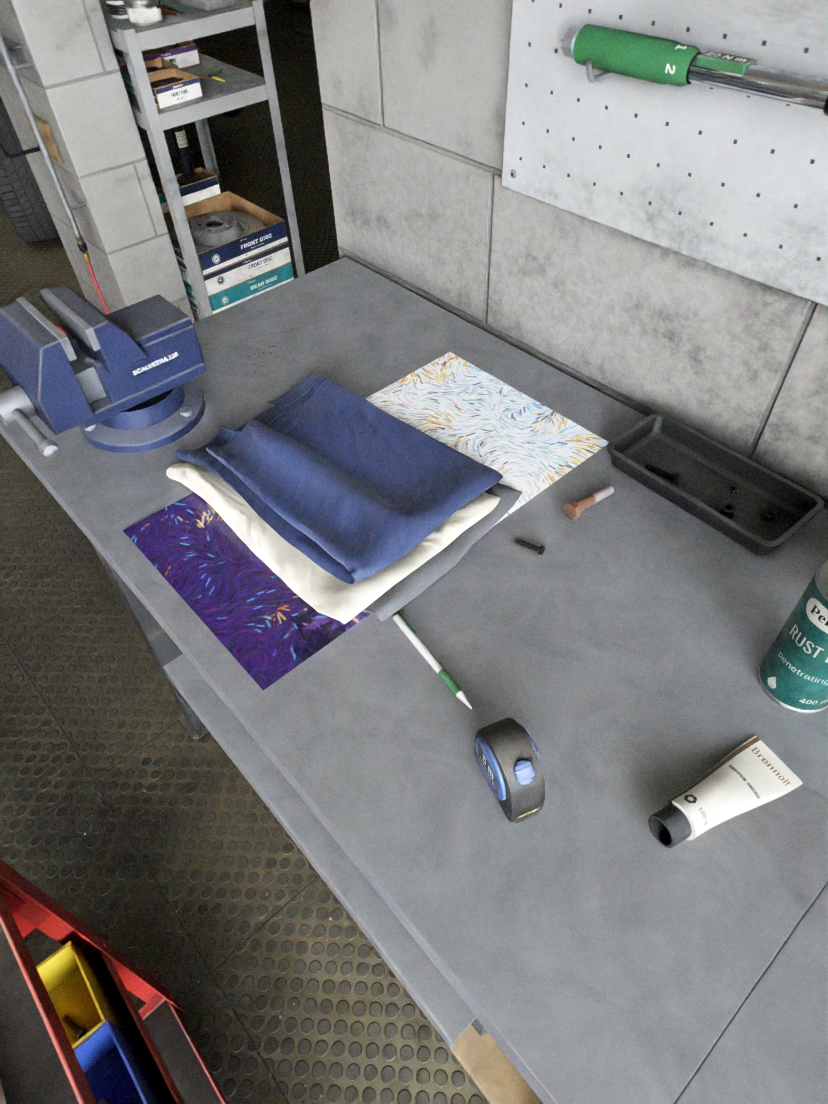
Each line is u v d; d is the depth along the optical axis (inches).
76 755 64.74
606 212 33.07
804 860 22.77
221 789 62.02
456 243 42.61
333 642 28.89
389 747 25.75
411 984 24.28
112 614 75.26
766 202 27.73
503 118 35.68
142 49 79.51
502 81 34.68
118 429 37.44
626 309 35.91
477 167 38.48
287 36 221.28
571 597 29.97
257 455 34.57
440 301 46.46
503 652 28.27
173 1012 44.93
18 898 29.13
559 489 34.35
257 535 31.44
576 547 31.83
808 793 24.17
